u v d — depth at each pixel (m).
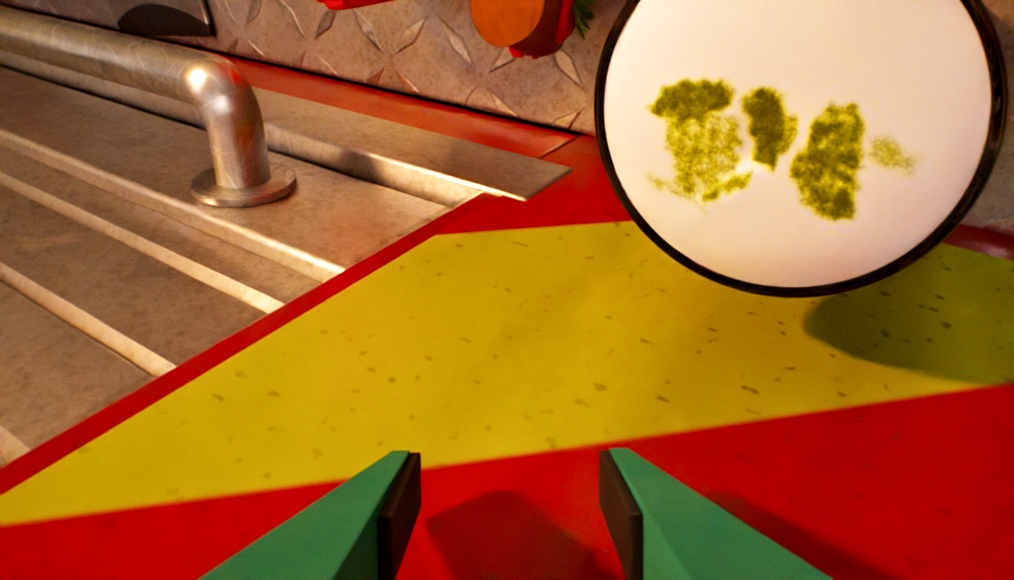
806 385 0.166
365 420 0.151
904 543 0.127
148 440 0.144
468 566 0.120
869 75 0.119
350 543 0.080
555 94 0.319
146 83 0.271
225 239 0.258
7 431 0.171
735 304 0.197
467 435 0.148
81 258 0.246
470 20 0.328
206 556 0.120
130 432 0.146
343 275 0.206
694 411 0.157
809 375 0.170
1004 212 0.239
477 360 0.171
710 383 0.166
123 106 0.370
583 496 0.135
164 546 0.122
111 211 0.280
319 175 0.294
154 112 0.367
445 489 0.135
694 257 0.158
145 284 0.232
